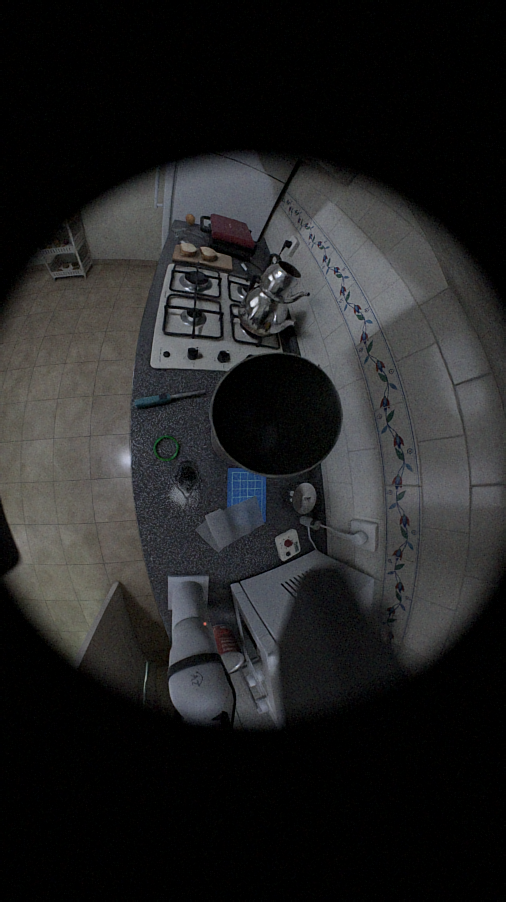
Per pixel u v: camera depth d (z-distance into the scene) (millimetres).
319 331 534
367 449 419
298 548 532
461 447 207
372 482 404
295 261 570
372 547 366
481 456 173
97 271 1079
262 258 769
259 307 465
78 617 666
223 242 576
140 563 999
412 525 293
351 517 465
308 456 305
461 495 203
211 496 470
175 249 520
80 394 991
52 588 640
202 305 544
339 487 514
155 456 425
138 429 415
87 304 1038
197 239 602
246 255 661
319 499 579
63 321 932
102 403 1065
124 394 1148
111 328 1136
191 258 546
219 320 556
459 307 164
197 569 414
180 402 474
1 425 644
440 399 239
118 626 657
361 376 415
